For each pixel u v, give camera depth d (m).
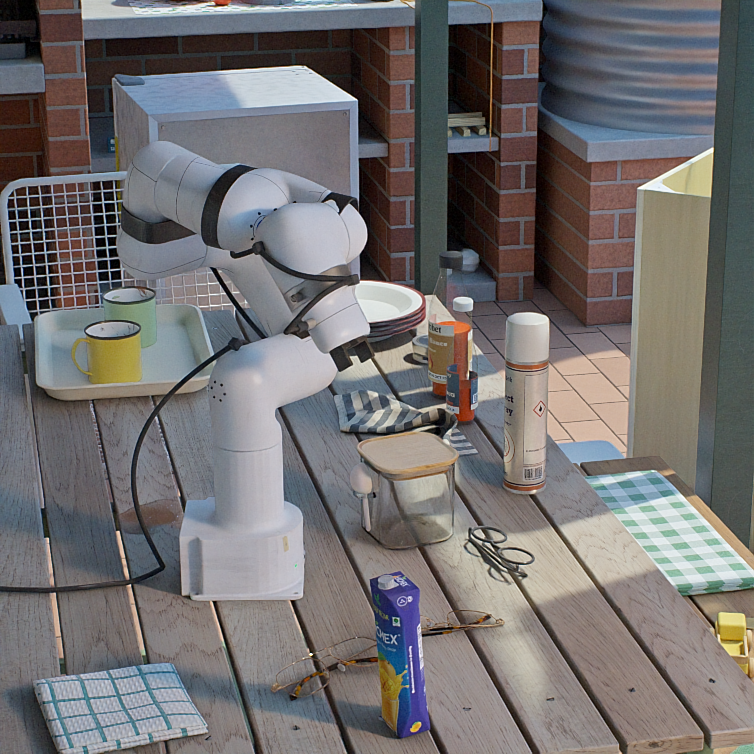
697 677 2.021
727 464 3.247
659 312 3.741
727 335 3.167
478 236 5.890
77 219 5.236
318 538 2.359
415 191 5.301
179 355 3.002
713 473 3.248
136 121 4.333
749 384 3.206
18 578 2.257
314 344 2.208
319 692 1.995
